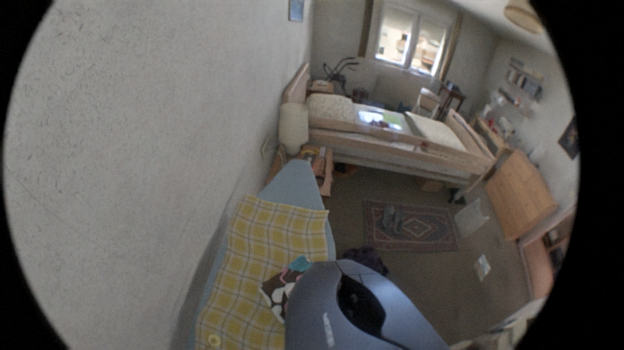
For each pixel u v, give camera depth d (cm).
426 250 112.7
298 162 68.7
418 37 181.7
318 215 52.2
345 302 8.6
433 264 103.0
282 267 40.8
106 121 13.9
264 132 87.6
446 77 207.1
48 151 6.1
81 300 6.9
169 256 28.9
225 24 33.5
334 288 7.5
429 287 89.5
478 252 98.2
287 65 108.0
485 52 135.9
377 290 6.7
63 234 7.5
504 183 115.6
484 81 169.9
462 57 167.7
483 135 189.7
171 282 28.5
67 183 8.9
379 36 204.5
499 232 105.5
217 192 49.8
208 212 45.5
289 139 97.9
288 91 106.1
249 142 69.9
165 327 22.6
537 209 54.5
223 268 39.3
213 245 49.5
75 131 9.5
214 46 33.0
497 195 125.9
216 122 43.2
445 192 158.3
